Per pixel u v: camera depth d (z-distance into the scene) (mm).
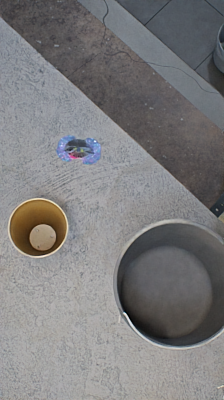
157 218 1792
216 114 2800
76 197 1801
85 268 1758
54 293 1742
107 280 1752
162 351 1713
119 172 1819
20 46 1899
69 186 1808
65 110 1857
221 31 2730
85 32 2874
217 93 2822
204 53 2860
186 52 2860
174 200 1804
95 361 1704
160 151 2758
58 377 1694
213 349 1716
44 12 2892
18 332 1717
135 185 1812
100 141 1838
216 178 2735
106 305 1737
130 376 1697
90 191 1806
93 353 1709
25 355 1705
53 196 1801
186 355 1711
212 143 2769
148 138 2770
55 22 2882
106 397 1685
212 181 2732
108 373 1698
